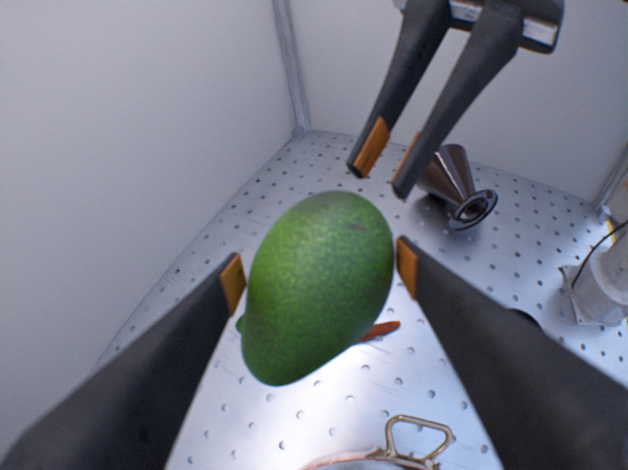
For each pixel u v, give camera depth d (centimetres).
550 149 46.4
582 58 28.8
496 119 50.0
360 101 65.6
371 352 36.9
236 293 9.9
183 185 50.2
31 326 27.4
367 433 29.7
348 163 10.3
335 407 32.6
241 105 56.5
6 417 21.6
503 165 56.9
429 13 8.9
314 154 71.4
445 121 8.9
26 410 25.5
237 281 10.1
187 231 54.7
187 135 46.9
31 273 26.9
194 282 49.5
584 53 27.8
